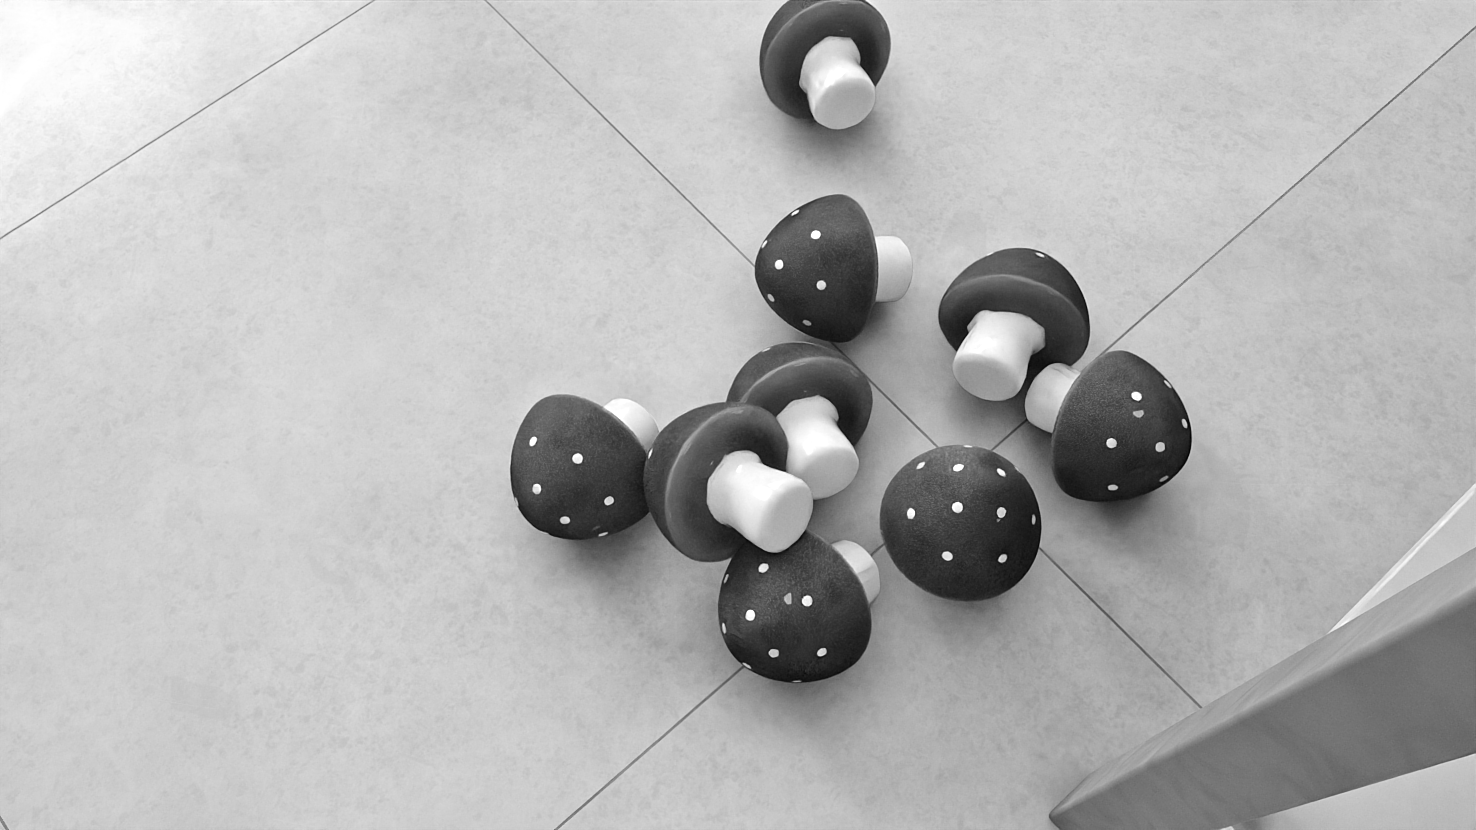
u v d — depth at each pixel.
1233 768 0.499
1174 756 0.542
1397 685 0.364
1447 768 0.596
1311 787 0.453
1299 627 0.825
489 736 0.805
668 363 0.905
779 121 0.985
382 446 0.883
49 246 0.950
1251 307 0.916
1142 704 0.807
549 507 0.782
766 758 0.797
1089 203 0.952
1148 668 0.816
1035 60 1.004
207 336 0.919
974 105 0.988
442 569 0.848
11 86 1.007
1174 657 0.818
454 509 0.864
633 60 1.009
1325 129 0.975
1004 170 0.965
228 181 0.970
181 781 0.796
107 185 0.970
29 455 0.884
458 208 0.958
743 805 0.786
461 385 0.901
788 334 0.913
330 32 1.024
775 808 0.785
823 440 0.791
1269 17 1.017
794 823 0.782
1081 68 1.000
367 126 0.988
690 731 0.804
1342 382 0.892
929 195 0.957
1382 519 0.852
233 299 0.930
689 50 1.012
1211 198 0.952
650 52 1.012
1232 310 0.915
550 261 0.939
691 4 1.030
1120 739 0.799
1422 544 0.639
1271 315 0.913
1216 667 0.815
